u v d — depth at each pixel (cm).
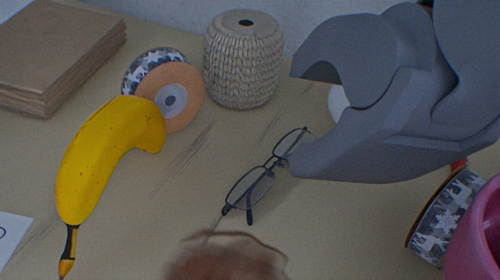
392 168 32.7
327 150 31.0
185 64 44.5
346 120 29.4
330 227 42.1
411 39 26.3
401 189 45.2
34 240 40.2
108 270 38.6
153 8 61.9
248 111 51.7
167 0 60.4
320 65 32.7
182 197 43.7
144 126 38.7
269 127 50.1
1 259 38.7
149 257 39.5
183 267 39.0
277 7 55.3
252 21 48.3
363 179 34.8
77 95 52.5
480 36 23.0
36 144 47.5
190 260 39.4
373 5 51.0
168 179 45.1
